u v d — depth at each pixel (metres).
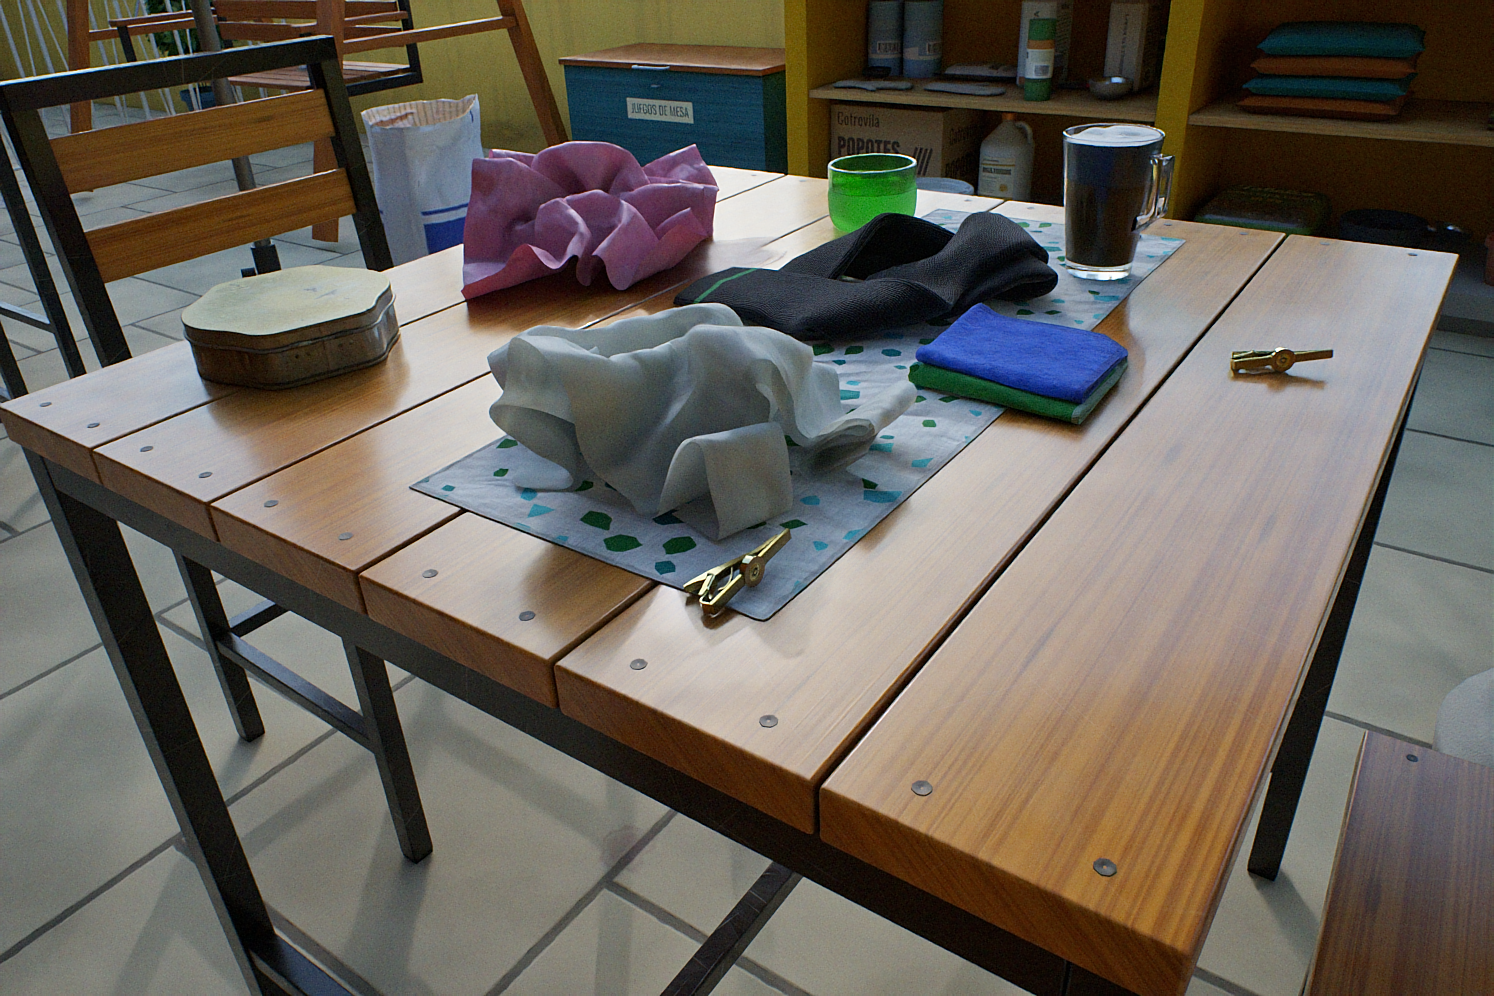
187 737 0.884
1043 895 0.345
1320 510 0.539
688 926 1.194
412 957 1.173
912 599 0.487
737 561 0.502
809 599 0.491
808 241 0.990
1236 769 0.387
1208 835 0.361
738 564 0.507
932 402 0.669
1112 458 0.597
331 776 1.426
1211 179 3.119
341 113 1.393
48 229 1.168
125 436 0.685
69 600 1.826
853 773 0.394
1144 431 0.624
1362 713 1.444
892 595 0.491
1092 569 0.502
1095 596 0.484
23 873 1.300
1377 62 2.528
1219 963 1.122
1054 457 0.601
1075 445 0.612
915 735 0.410
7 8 7.189
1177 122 2.753
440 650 0.510
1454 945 0.622
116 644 0.816
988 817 0.372
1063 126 3.387
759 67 3.532
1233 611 0.469
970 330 0.722
